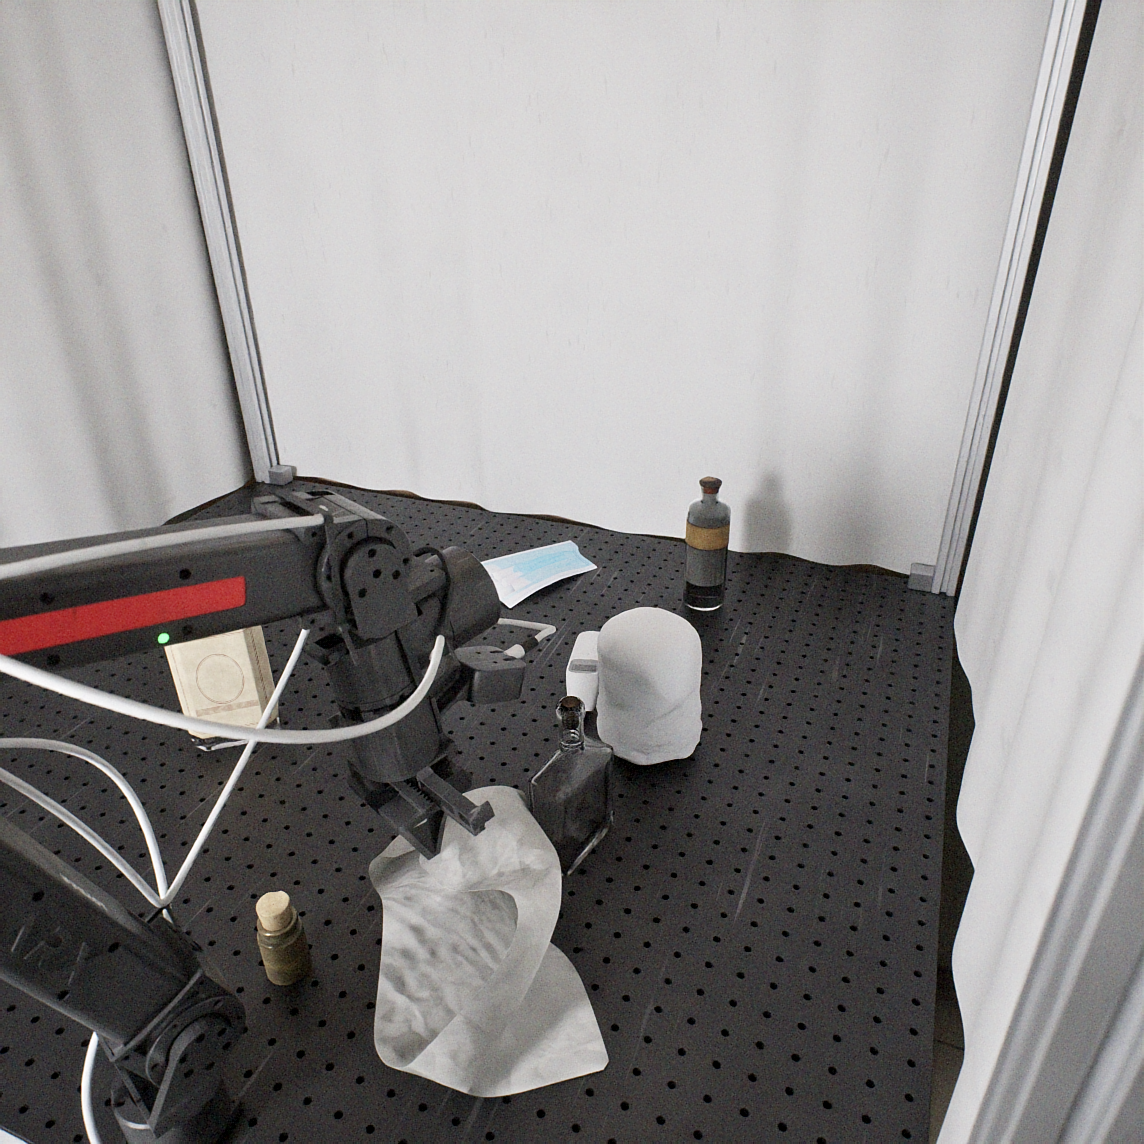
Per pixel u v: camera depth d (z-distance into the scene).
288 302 1.426
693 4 1.014
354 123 1.242
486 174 1.189
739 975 0.679
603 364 1.247
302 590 0.479
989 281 1.021
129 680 1.037
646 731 0.847
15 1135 0.581
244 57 1.259
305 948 0.675
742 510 1.262
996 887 0.587
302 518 0.449
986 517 0.990
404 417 1.439
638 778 0.870
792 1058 0.622
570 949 0.698
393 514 1.428
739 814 0.824
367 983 0.674
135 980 0.482
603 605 1.164
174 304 1.348
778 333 1.141
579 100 1.102
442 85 1.161
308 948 0.684
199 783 0.874
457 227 1.242
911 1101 0.595
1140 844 0.179
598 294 1.205
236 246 1.400
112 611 0.406
